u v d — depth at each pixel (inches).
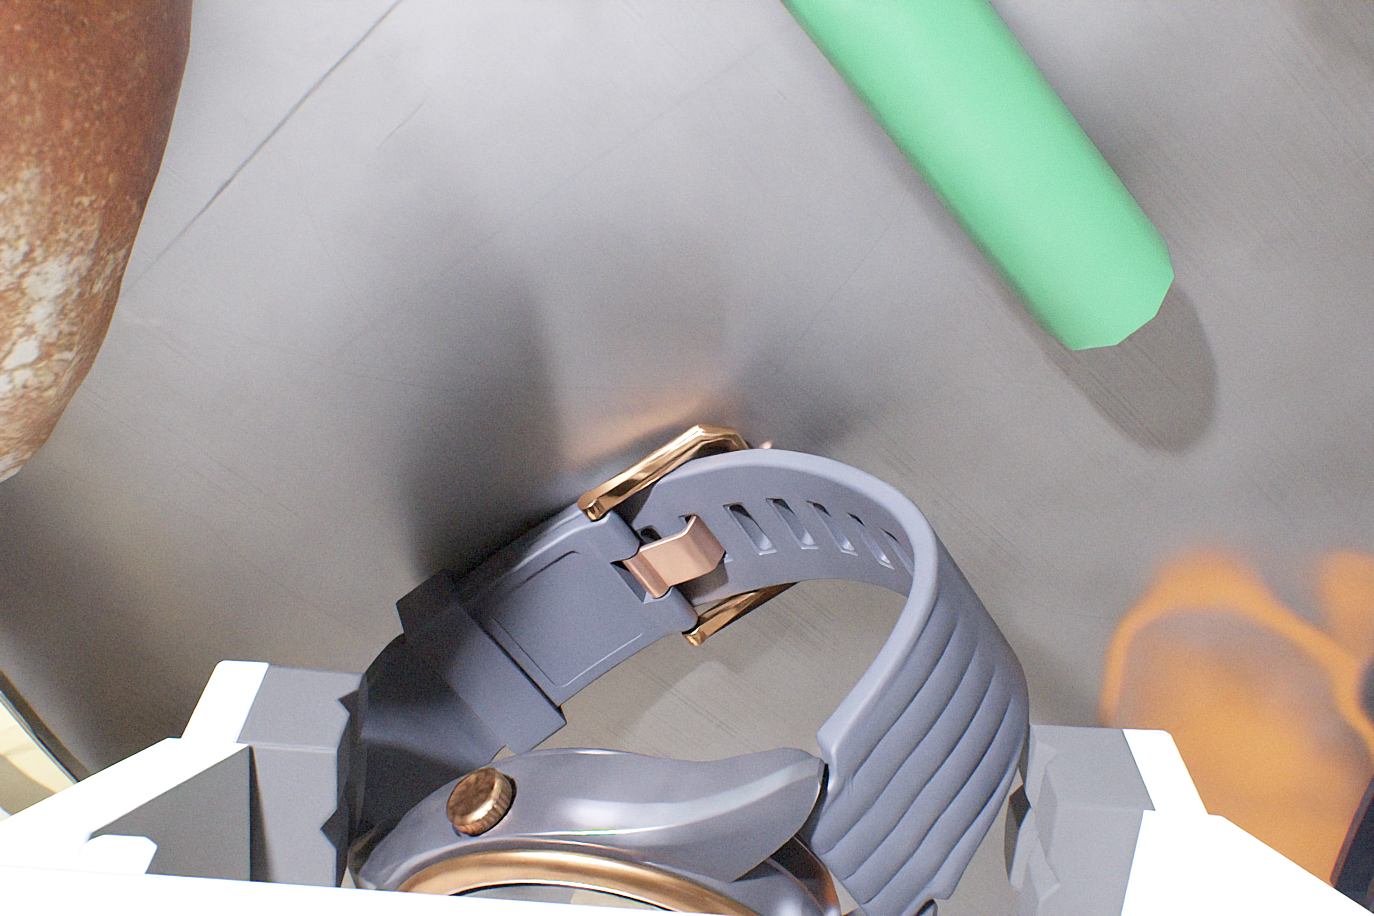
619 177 7.48
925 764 6.64
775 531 8.22
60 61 5.34
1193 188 7.77
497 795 6.29
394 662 8.31
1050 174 6.81
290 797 6.63
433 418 8.08
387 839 6.91
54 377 6.03
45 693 8.79
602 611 8.55
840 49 6.31
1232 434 8.58
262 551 8.42
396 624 8.76
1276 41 7.41
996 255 7.17
